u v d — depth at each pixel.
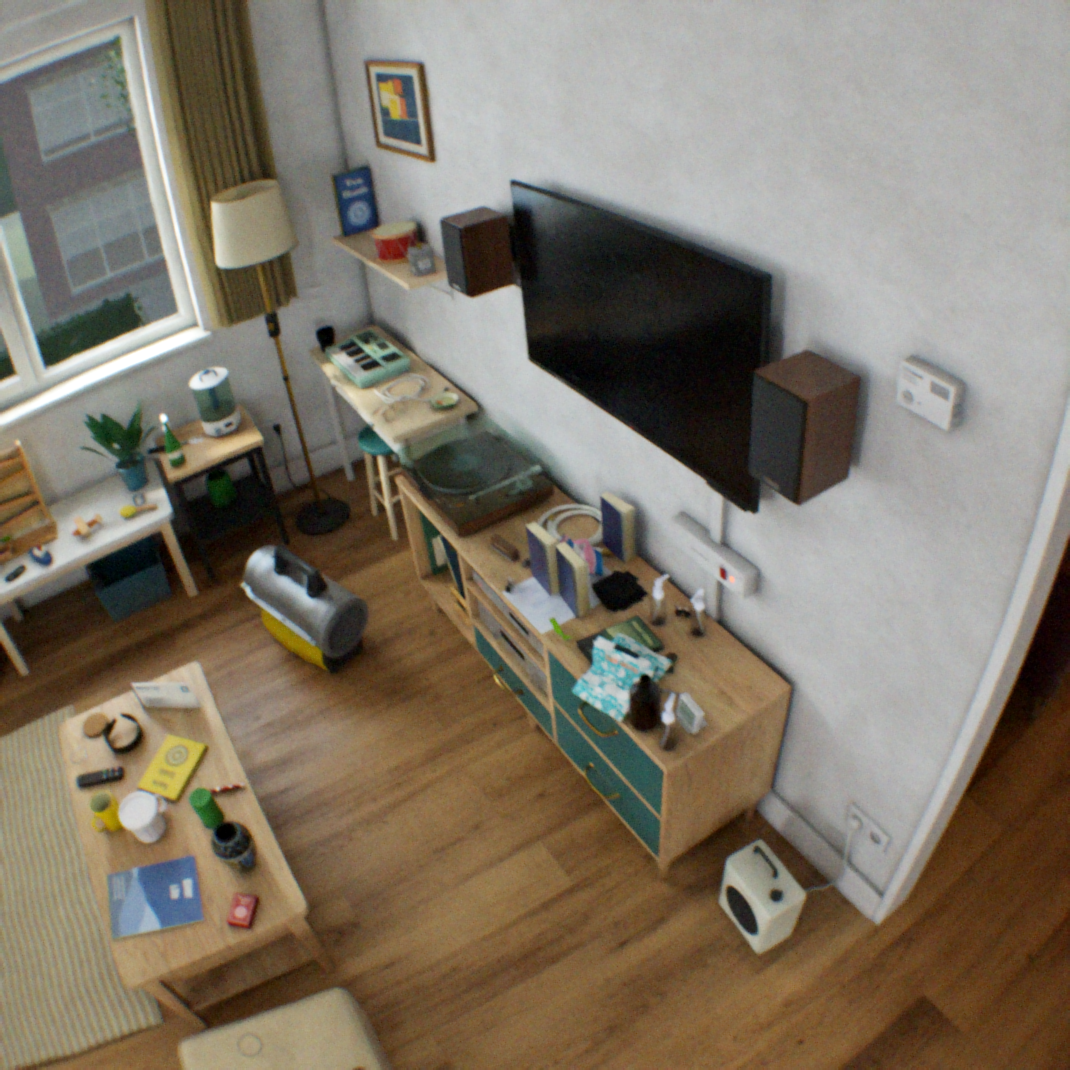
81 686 3.112
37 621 3.456
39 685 3.124
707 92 1.528
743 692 2.077
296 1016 1.704
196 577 3.620
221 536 3.530
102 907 1.855
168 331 3.500
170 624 3.383
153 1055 1.883
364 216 3.328
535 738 2.799
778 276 1.599
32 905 2.267
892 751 1.825
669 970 2.087
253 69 2.931
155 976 1.703
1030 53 0.897
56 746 2.844
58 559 3.061
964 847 2.237
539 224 2.166
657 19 1.538
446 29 2.269
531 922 2.254
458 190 2.646
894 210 1.275
